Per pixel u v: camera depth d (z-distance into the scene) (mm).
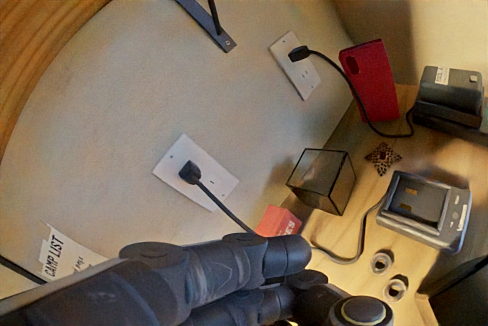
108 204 196
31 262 125
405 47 238
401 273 132
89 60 139
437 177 157
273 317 63
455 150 144
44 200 140
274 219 260
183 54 195
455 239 86
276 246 71
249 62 240
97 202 187
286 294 71
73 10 80
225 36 206
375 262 163
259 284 64
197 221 270
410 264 130
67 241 166
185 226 262
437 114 166
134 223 220
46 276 141
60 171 151
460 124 129
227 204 289
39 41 68
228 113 248
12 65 54
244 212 311
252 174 296
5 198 97
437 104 158
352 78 254
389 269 148
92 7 101
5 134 82
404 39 224
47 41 78
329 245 230
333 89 343
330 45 309
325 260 219
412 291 107
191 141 226
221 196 270
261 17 226
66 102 138
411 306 95
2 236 92
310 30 275
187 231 266
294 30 259
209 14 186
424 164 183
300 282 76
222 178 262
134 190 211
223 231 300
